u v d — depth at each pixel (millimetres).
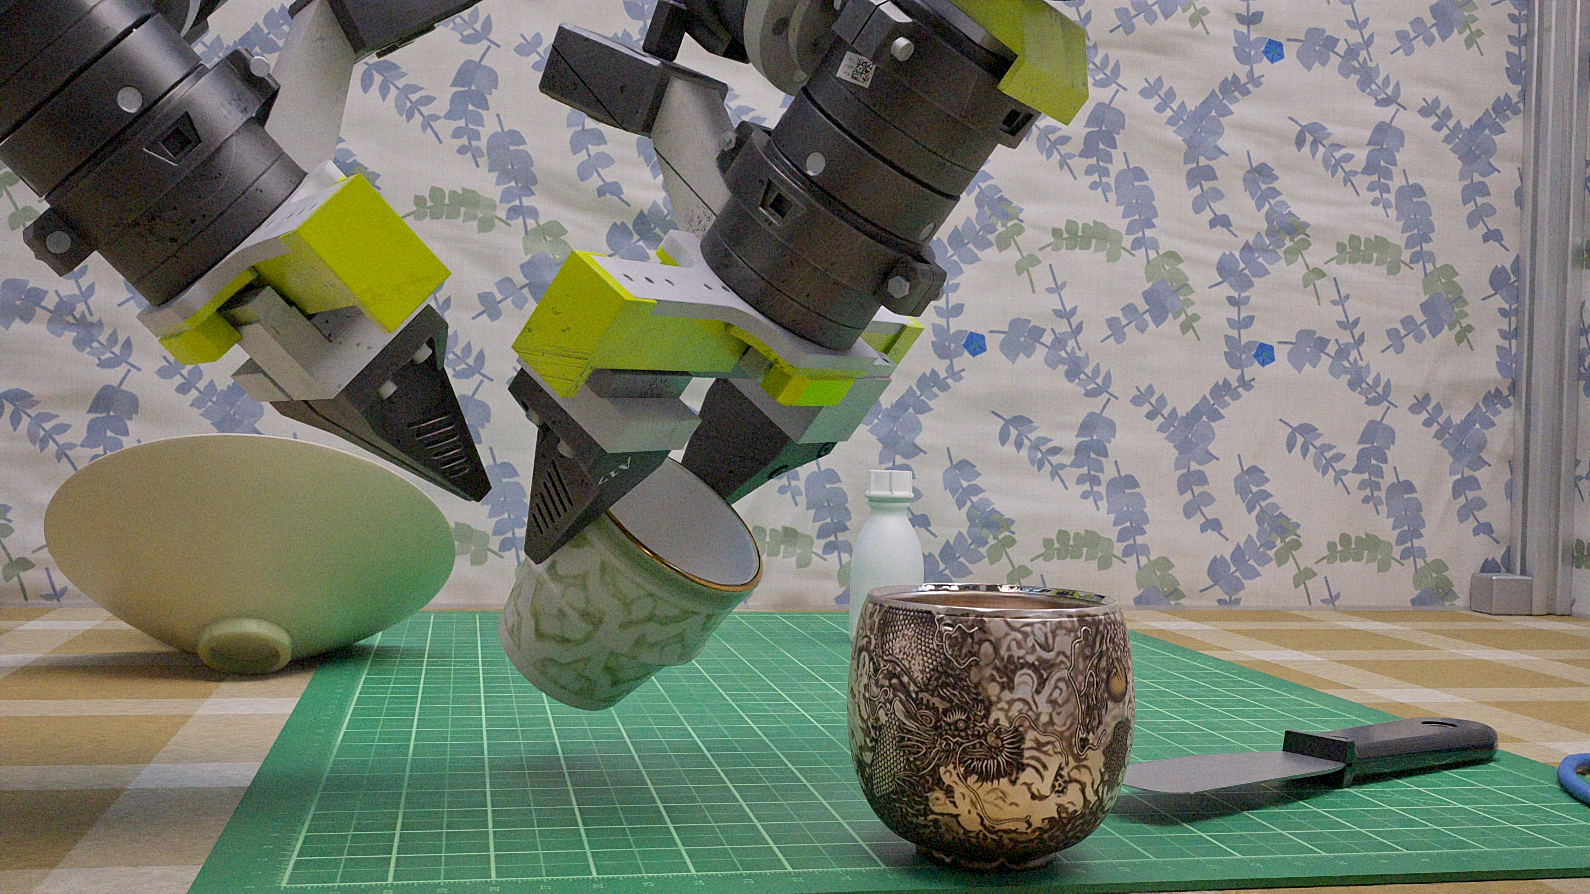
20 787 514
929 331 1072
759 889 412
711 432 555
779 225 464
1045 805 415
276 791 504
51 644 821
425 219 1007
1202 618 1066
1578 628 1063
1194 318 1109
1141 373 1102
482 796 505
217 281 433
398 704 660
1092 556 1098
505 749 577
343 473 706
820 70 470
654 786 524
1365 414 1136
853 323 486
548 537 494
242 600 711
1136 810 508
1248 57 1113
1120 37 1094
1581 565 1129
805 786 530
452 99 1009
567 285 425
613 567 493
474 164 1013
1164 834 479
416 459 477
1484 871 447
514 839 454
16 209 961
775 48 488
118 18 422
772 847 453
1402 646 948
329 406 459
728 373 504
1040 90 450
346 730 604
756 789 524
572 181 1025
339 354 438
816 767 560
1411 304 1141
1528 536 1139
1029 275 1085
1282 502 1125
